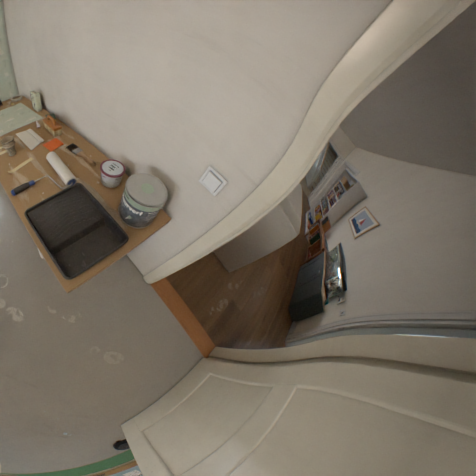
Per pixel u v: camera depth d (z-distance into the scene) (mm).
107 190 821
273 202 304
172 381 1007
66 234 693
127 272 1415
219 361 848
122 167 768
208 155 449
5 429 805
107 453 688
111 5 224
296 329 778
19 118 1148
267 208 333
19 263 1458
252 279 1316
